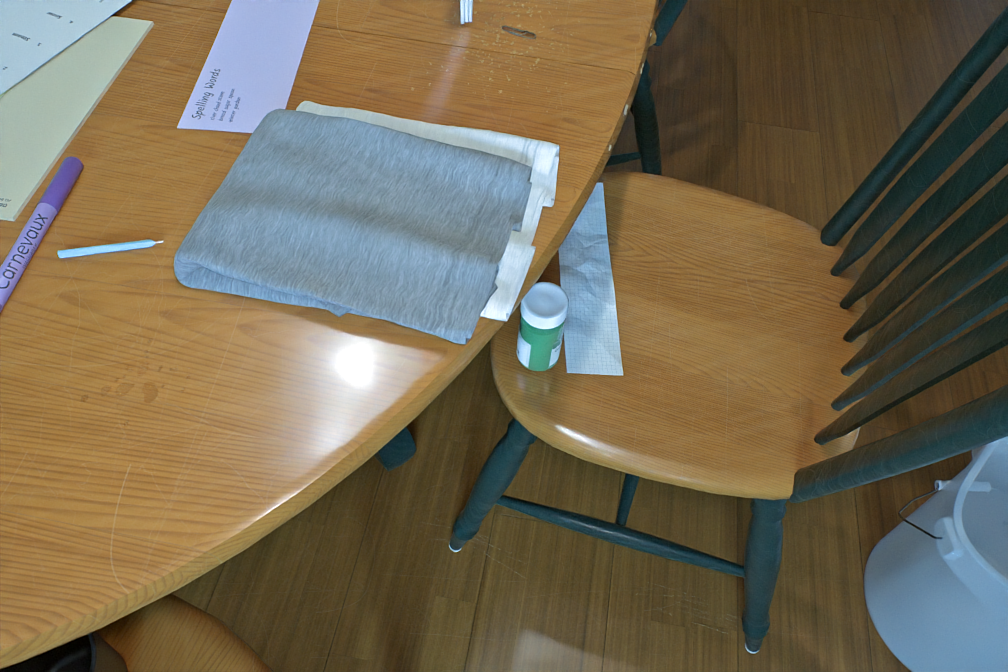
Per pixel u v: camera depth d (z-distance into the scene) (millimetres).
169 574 373
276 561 1123
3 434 409
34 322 451
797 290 884
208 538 382
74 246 486
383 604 1094
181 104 569
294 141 518
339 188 495
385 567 1125
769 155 1685
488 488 963
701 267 907
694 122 1739
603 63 620
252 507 391
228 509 390
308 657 1049
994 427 503
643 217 942
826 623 1104
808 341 839
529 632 1080
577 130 571
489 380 1319
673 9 1121
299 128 523
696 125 1734
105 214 503
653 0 679
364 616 1083
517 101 587
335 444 413
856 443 1276
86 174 523
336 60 608
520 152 527
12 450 404
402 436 1164
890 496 1223
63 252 476
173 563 375
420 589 1108
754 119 1754
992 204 650
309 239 469
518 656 1061
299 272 457
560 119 577
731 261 912
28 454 403
